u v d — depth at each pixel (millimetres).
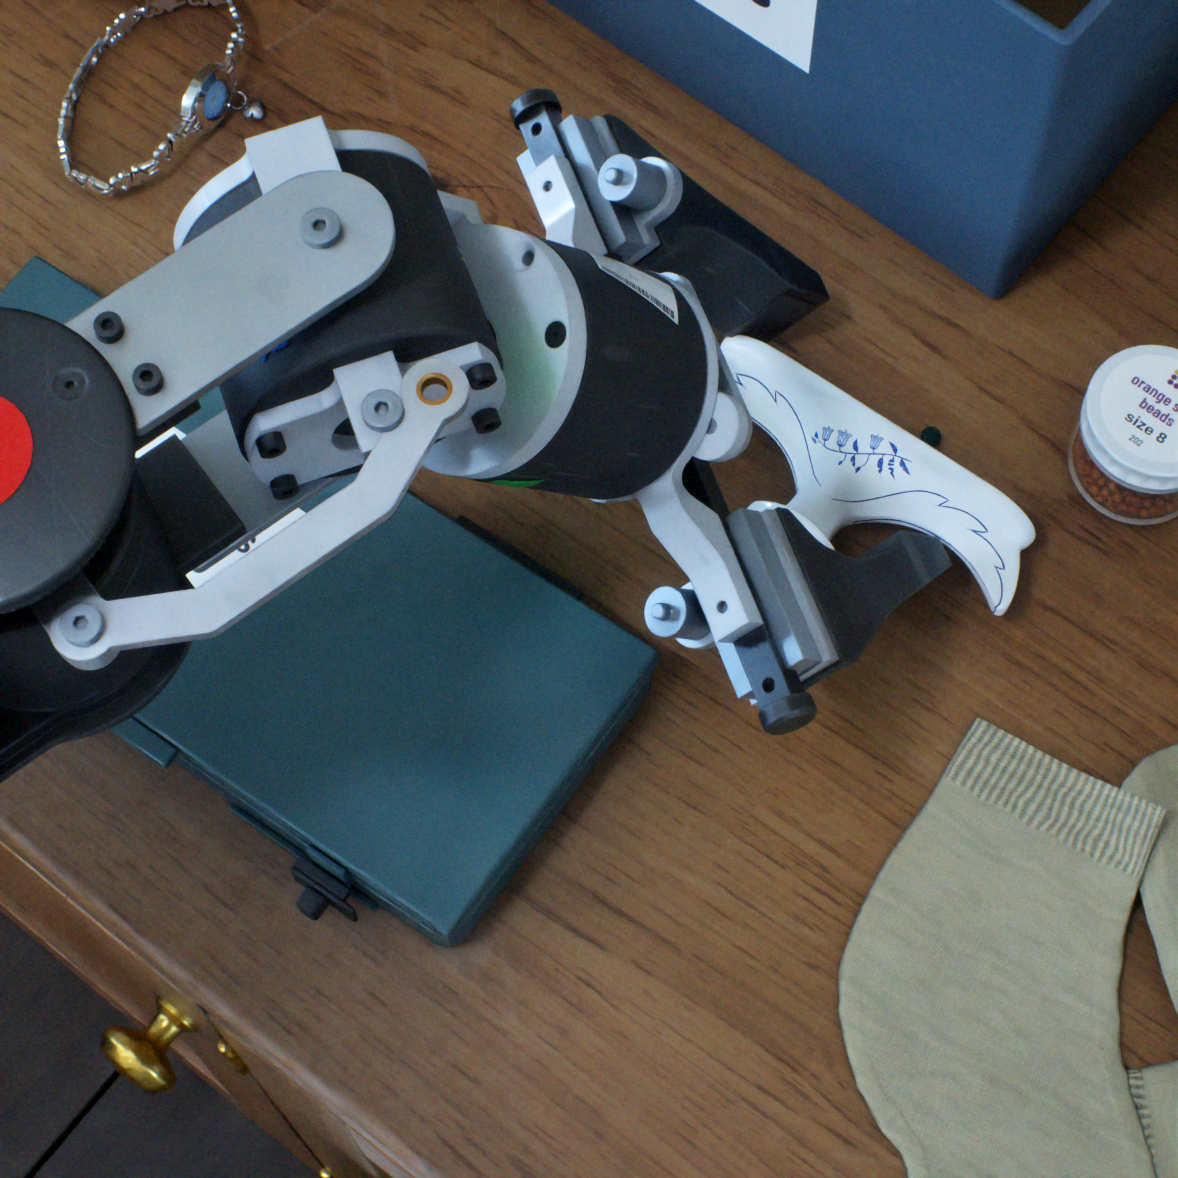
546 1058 573
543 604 595
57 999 1392
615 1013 578
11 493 413
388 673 588
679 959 583
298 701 586
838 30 604
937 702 609
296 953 584
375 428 433
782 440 624
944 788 598
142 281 434
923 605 620
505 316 497
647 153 591
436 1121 567
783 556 539
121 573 439
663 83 687
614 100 685
